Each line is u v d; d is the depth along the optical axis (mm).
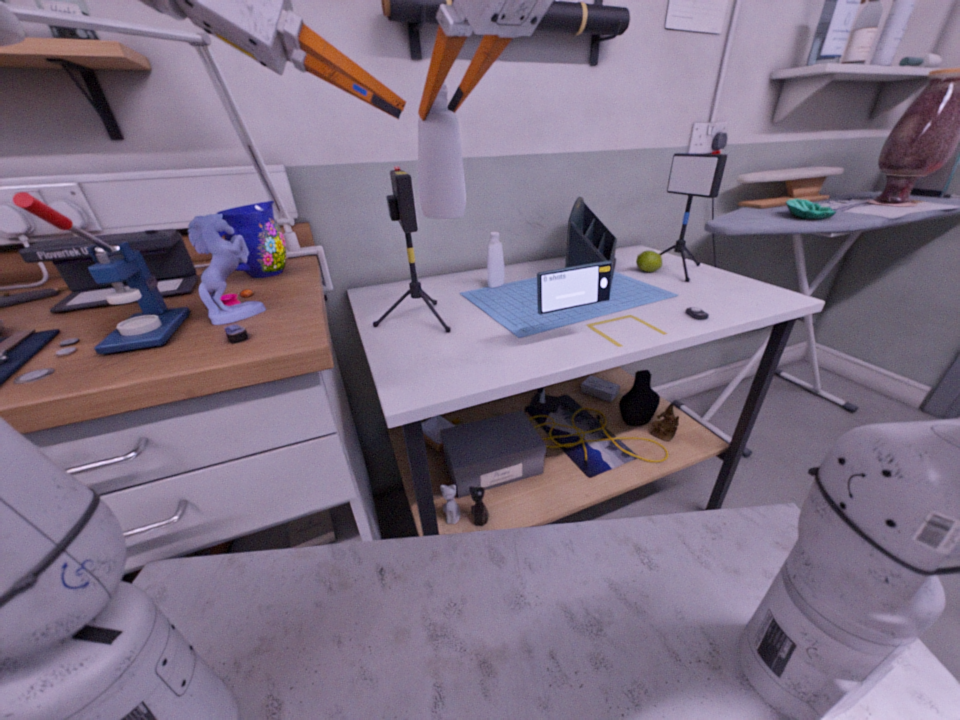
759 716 393
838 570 304
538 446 1057
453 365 693
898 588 268
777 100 1334
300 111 852
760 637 396
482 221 1125
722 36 1151
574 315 860
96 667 272
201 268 838
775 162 1460
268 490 599
